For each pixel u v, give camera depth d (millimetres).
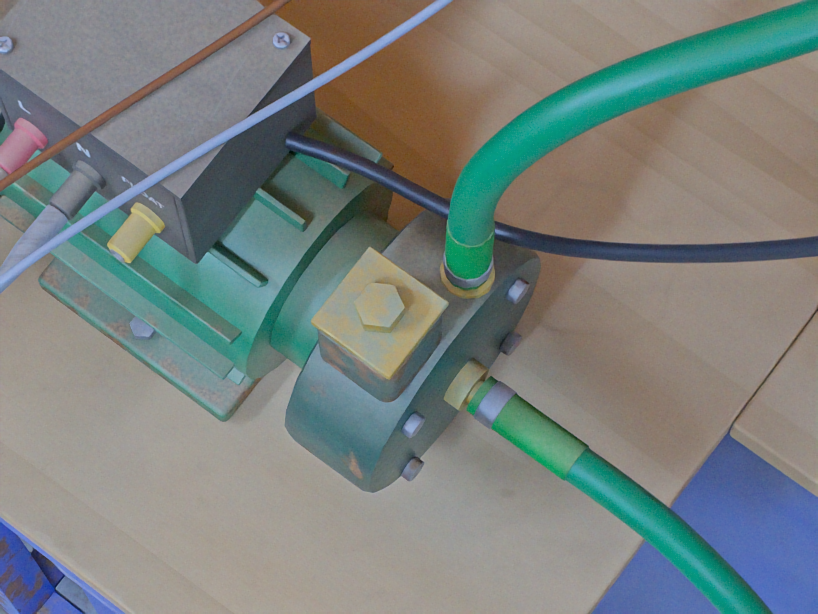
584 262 1114
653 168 1123
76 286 1114
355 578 1081
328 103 1142
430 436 1055
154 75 925
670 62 807
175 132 918
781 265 1107
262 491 1095
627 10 1145
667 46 811
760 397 1092
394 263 935
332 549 1086
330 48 1150
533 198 1123
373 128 1138
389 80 1143
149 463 1102
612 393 1096
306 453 1098
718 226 1114
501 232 964
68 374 1115
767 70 1133
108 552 1092
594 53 1140
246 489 1095
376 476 1006
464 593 1077
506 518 1084
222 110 919
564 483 1087
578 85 825
